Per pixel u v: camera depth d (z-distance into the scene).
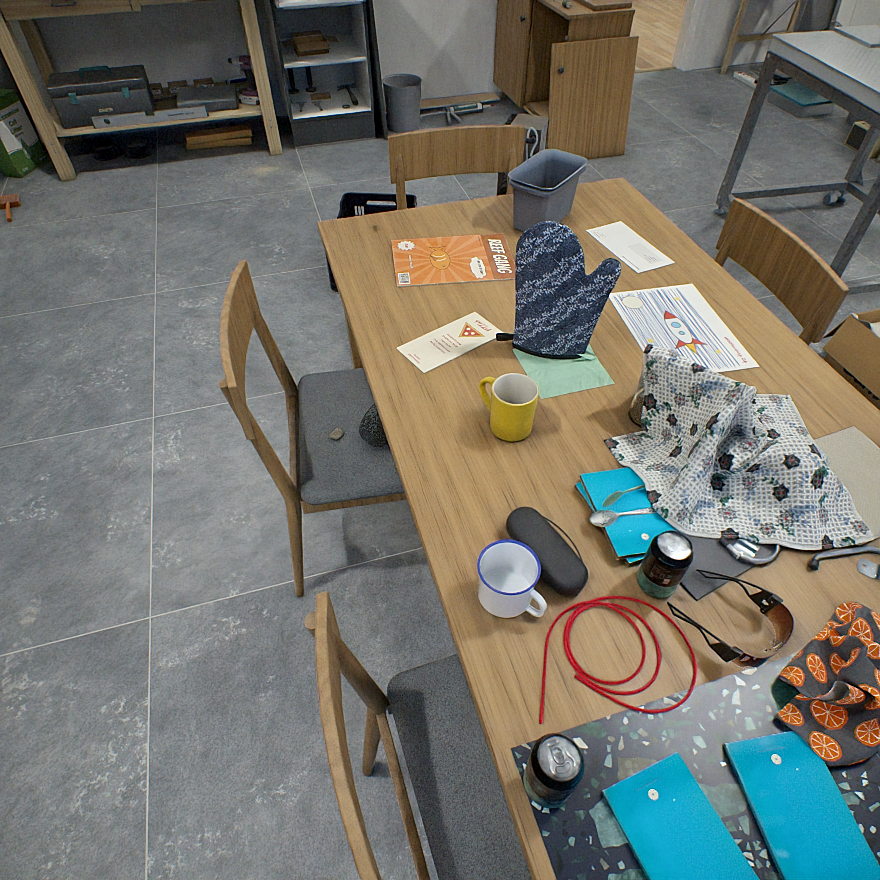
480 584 0.856
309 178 3.443
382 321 1.336
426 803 0.983
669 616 0.876
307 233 3.043
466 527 0.977
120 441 2.113
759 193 3.116
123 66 3.382
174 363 2.387
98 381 2.317
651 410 1.078
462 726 1.054
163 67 3.689
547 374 1.219
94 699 1.533
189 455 2.071
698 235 3.031
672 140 3.789
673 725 0.776
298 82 3.902
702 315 1.350
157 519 1.896
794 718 0.775
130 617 1.679
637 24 5.453
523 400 1.113
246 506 1.929
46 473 2.018
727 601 0.891
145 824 1.353
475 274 1.453
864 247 2.957
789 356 1.258
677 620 0.872
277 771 1.424
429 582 1.751
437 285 1.428
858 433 1.106
